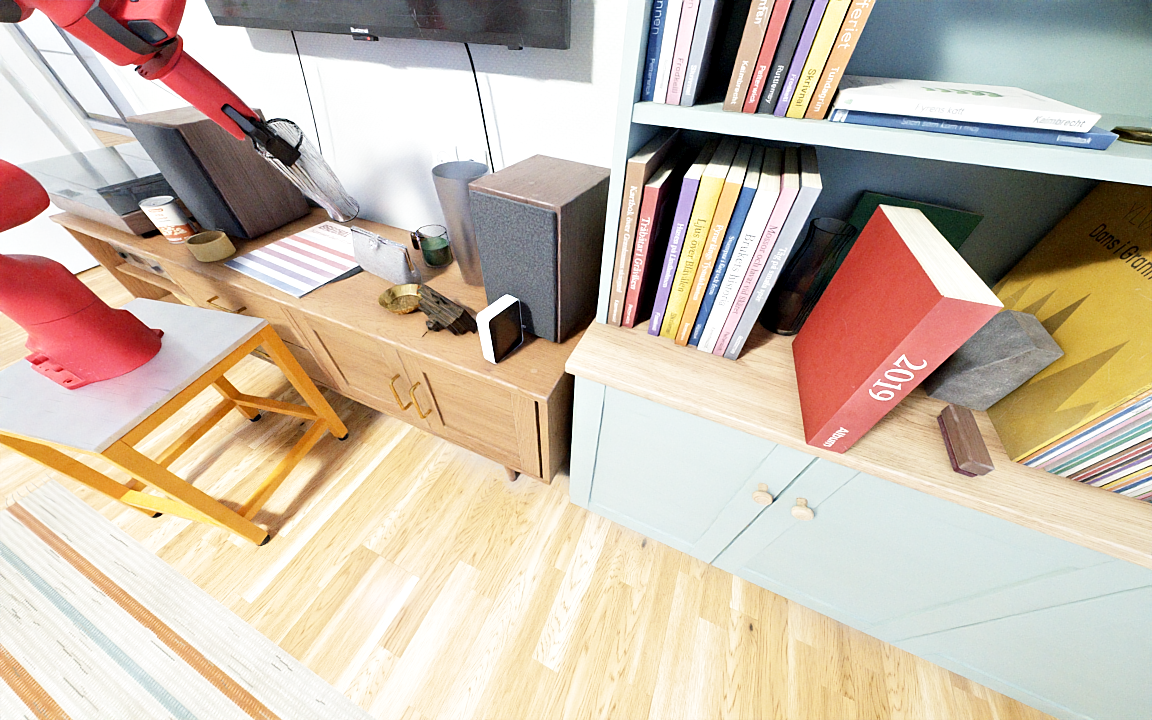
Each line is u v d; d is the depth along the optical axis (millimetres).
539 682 816
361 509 1084
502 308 670
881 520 586
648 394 589
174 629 864
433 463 1197
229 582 941
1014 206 576
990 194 578
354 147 1068
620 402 651
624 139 479
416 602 919
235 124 529
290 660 831
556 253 624
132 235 1078
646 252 581
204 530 1031
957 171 576
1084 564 477
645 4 387
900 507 552
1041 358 490
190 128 882
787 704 800
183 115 925
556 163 717
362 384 1032
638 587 955
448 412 917
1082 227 515
